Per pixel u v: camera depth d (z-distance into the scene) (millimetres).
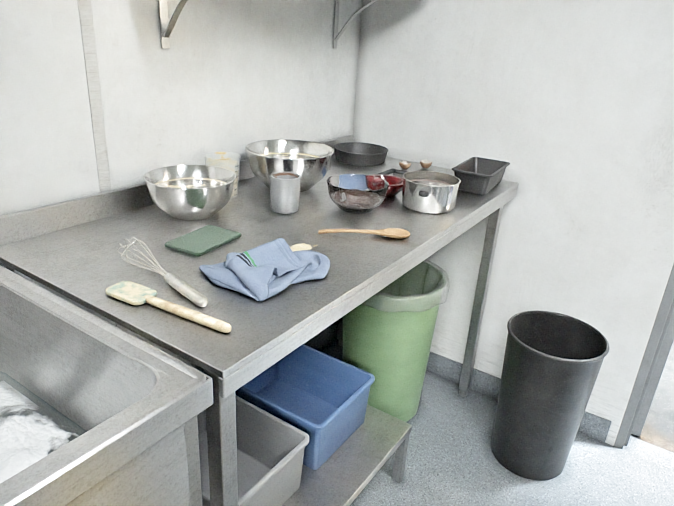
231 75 1591
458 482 1797
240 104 1653
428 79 1980
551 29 1706
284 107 1827
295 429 1416
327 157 1583
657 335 1799
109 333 860
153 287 1017
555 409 1688
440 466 1858
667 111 1598
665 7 1527
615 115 1677
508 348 1763
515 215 1949
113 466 659
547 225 1896
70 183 1264
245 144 1718
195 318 901
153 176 1391
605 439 2005
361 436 1650
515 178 1909
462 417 2100
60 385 964
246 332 891
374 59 2076
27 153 1165
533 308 2015
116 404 868
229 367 800
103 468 646
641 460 1937
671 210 1669
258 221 1379
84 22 1190
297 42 1794
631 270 1785
